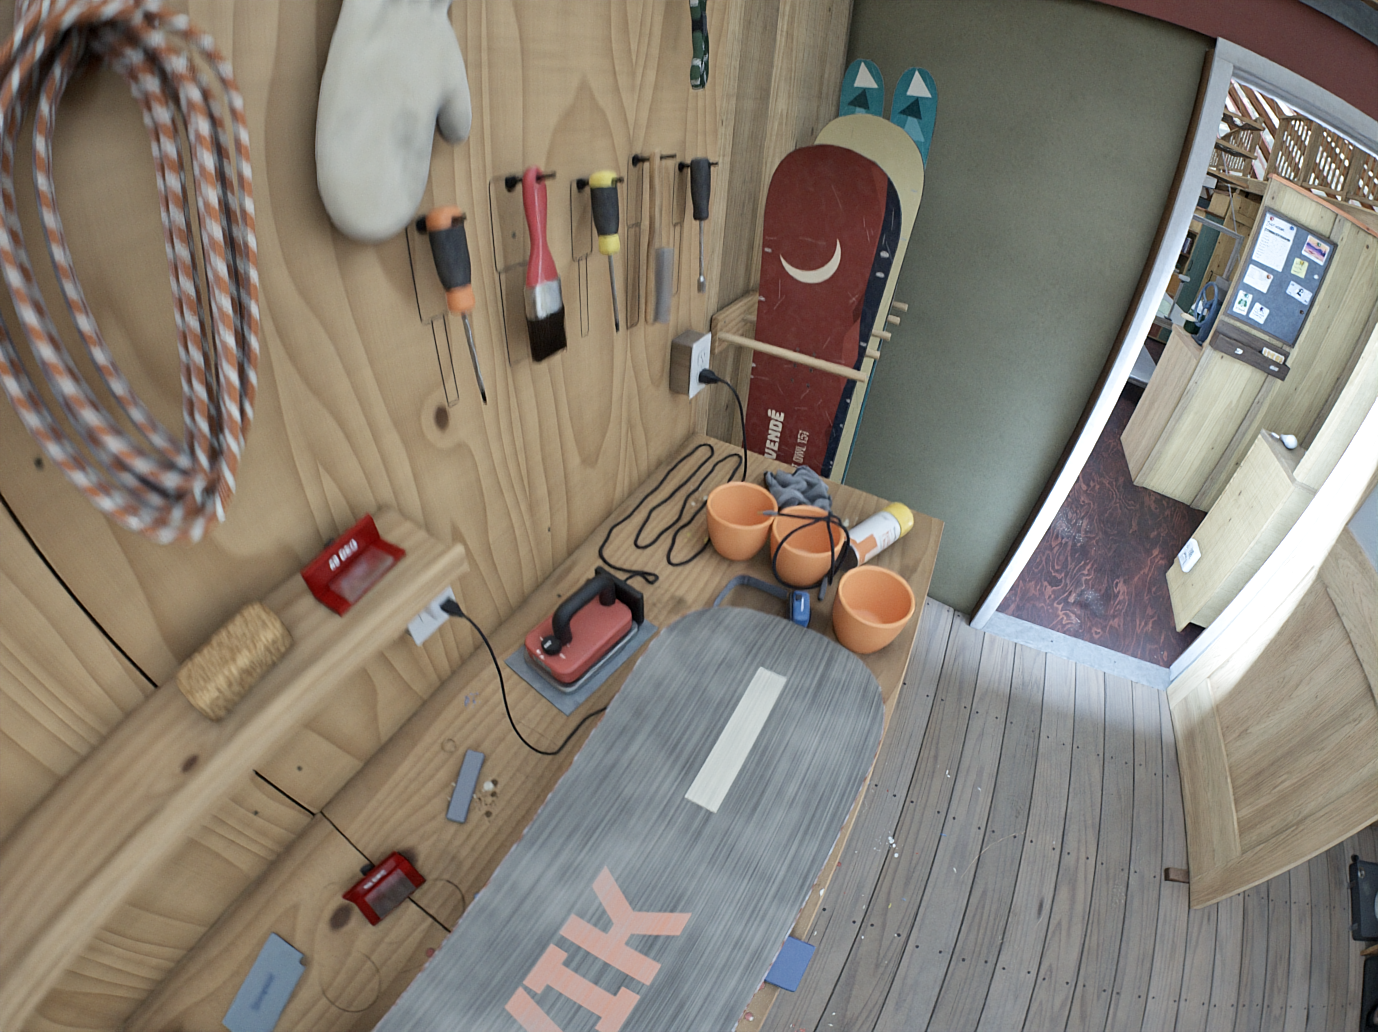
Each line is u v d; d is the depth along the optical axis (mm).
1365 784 598
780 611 870
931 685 1730
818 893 522
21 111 103
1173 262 1029
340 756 541
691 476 1123
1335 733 777
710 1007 328
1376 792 553
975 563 1858
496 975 330
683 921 391
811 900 515
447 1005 298
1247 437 2286
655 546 966
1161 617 1969
